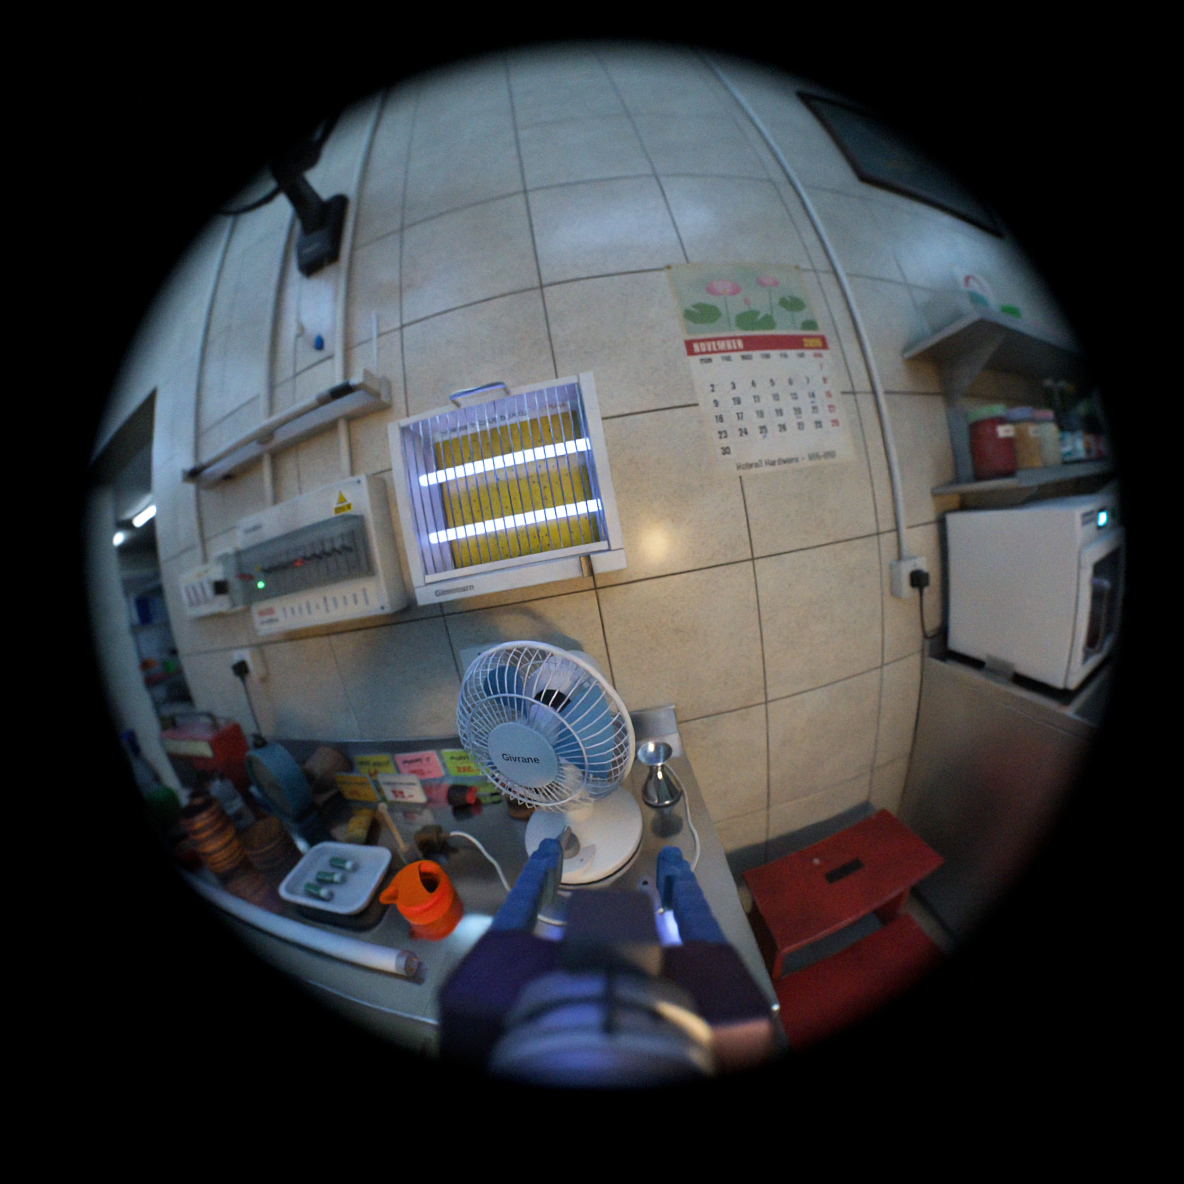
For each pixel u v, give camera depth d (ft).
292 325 1.627
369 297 1.626
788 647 1.847
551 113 1.459
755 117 1.393
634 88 1.415
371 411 1.679
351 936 0.655
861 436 1.729
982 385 1.673
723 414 1.713
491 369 1.692
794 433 1.723
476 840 1.162
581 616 1.824
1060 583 0.905
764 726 1.895
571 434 1.677
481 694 1.866
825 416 1.710
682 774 1.470
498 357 1.686
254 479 1.730
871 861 1.377
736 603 1.820
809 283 1.632
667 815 1.229
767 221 1.584
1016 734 1.053
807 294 1.635
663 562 1.797
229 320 1.591
